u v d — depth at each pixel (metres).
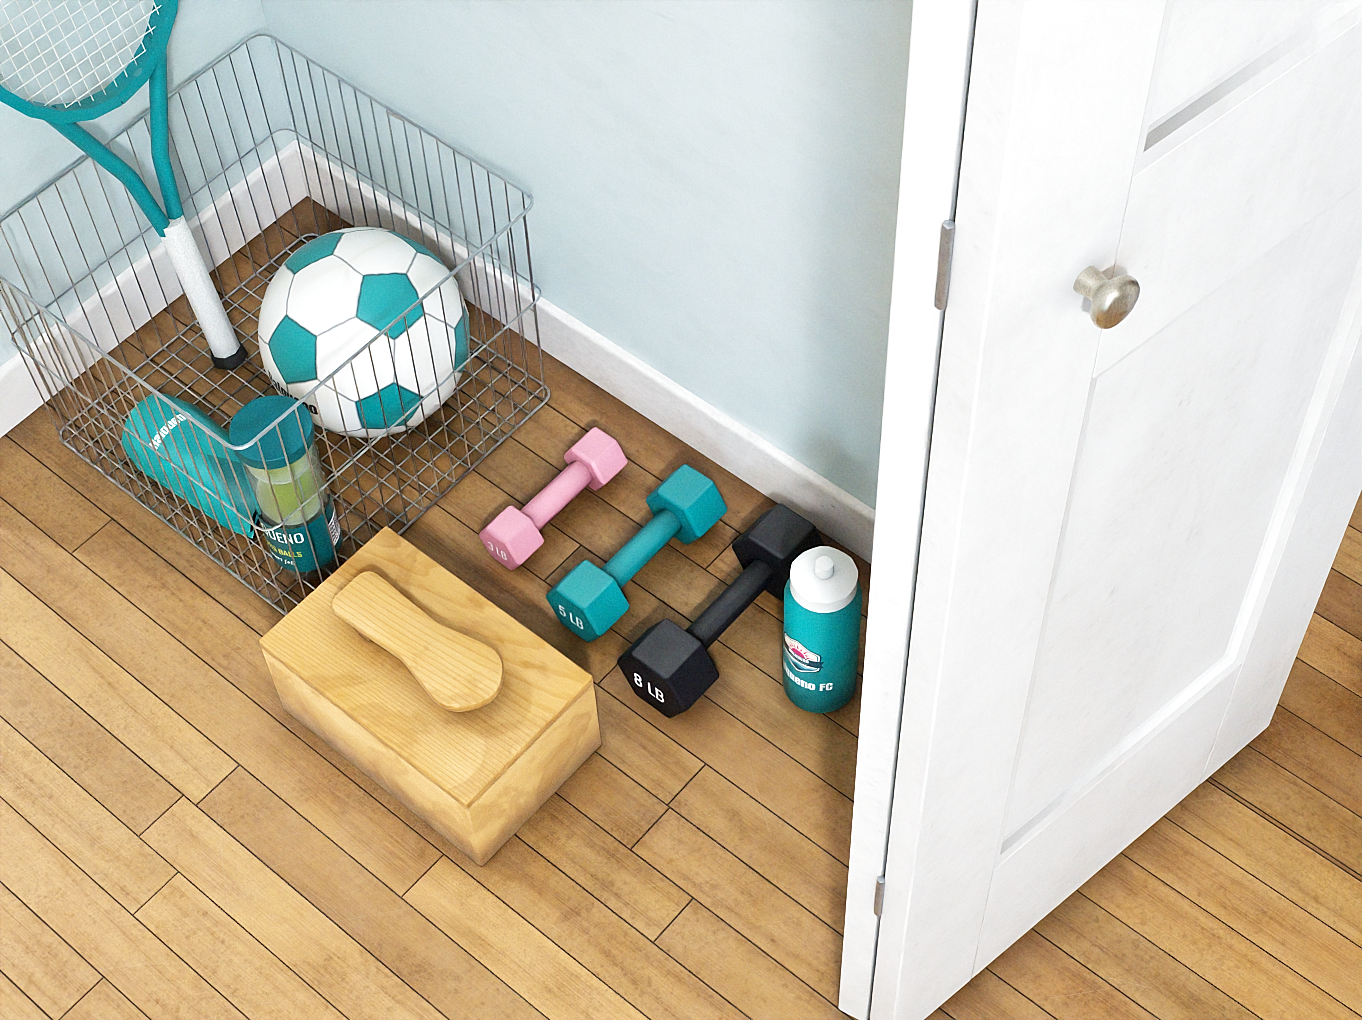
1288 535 1.629
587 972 1.890
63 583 2.155
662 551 2.154
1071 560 1.369
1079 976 1.872
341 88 2.248
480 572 2.146
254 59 2.281
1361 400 1.531
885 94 1.643
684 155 1.889
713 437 2.184
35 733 2.052
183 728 2.050
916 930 1.641
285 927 1.924
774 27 1.681
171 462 2.031
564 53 1.911
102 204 2.214
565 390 2.282
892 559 1.259
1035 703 1.510
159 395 1.908
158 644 2.108
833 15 1.622
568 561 2.151
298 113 2.357
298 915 1.931
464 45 2.020
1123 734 1.716
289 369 2.110
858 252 1.807
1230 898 1.911
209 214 2.346
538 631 2.103
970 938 1.764
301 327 2.089
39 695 2.077
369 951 1.909
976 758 1.466
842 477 2.078
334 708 1.932
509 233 2.209
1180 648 1.667
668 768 2.008
